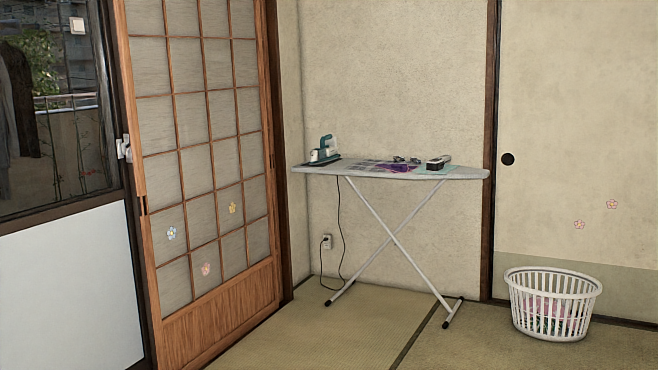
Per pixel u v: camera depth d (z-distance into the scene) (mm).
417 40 2917
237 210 2707
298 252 3404
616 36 2525
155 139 2180
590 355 2488
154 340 2424
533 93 2743
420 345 2632
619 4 2491
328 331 2804
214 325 2592
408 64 2969
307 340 2722
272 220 2971
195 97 2374
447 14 2816
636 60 2509
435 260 3152
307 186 3440
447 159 2806
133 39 2045
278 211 3082
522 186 2869
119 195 2244
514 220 2927
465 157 2939
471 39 2789
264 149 2867
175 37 2225
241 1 2617
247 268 2812
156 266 2235
